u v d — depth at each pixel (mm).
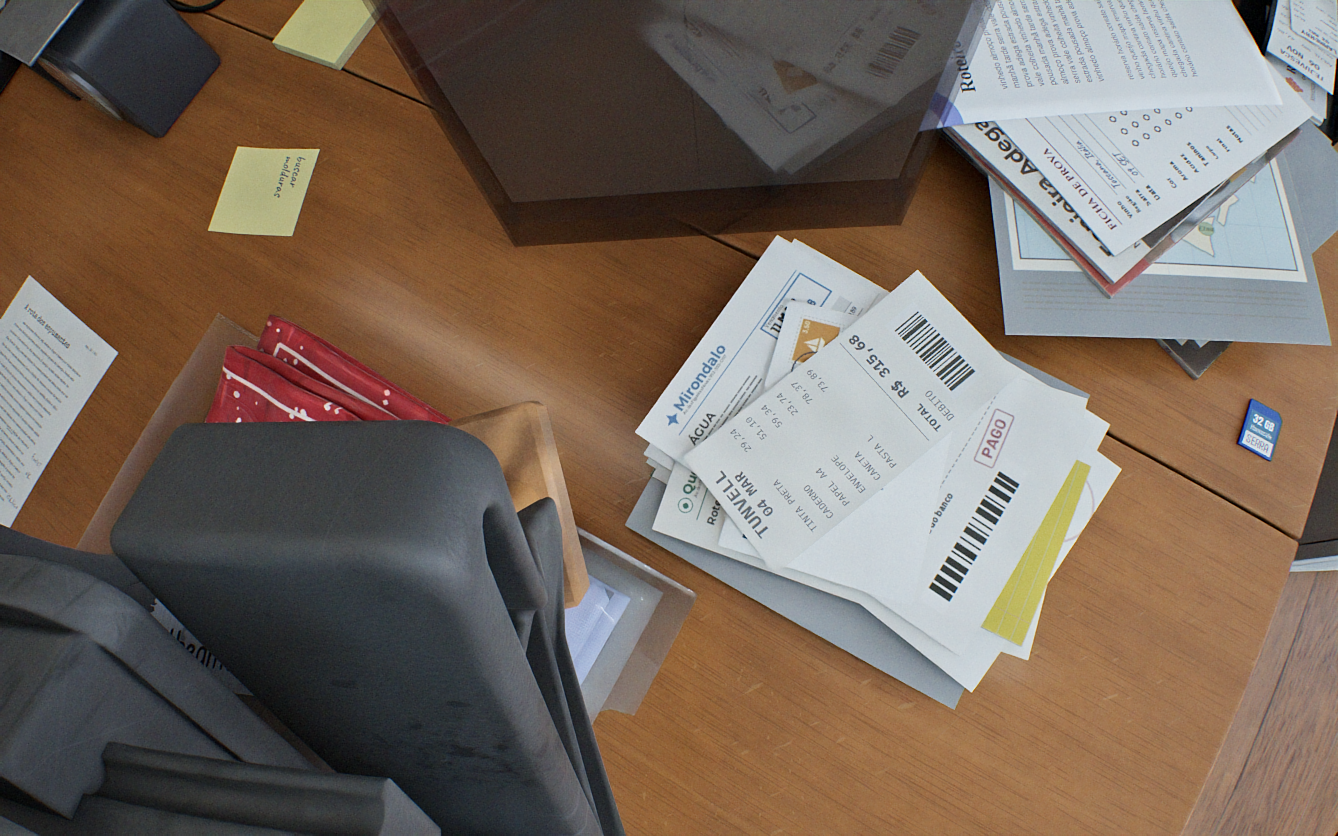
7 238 543
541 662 108
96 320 505
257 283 492
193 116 546
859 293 398
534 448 179
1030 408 370
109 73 478
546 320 457
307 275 489
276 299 487
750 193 464
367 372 381
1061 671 367
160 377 483
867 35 301
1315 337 361
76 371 494
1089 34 418
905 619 354
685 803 373
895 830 357
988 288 428
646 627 400
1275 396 388
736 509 371
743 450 379
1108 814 344
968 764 361
